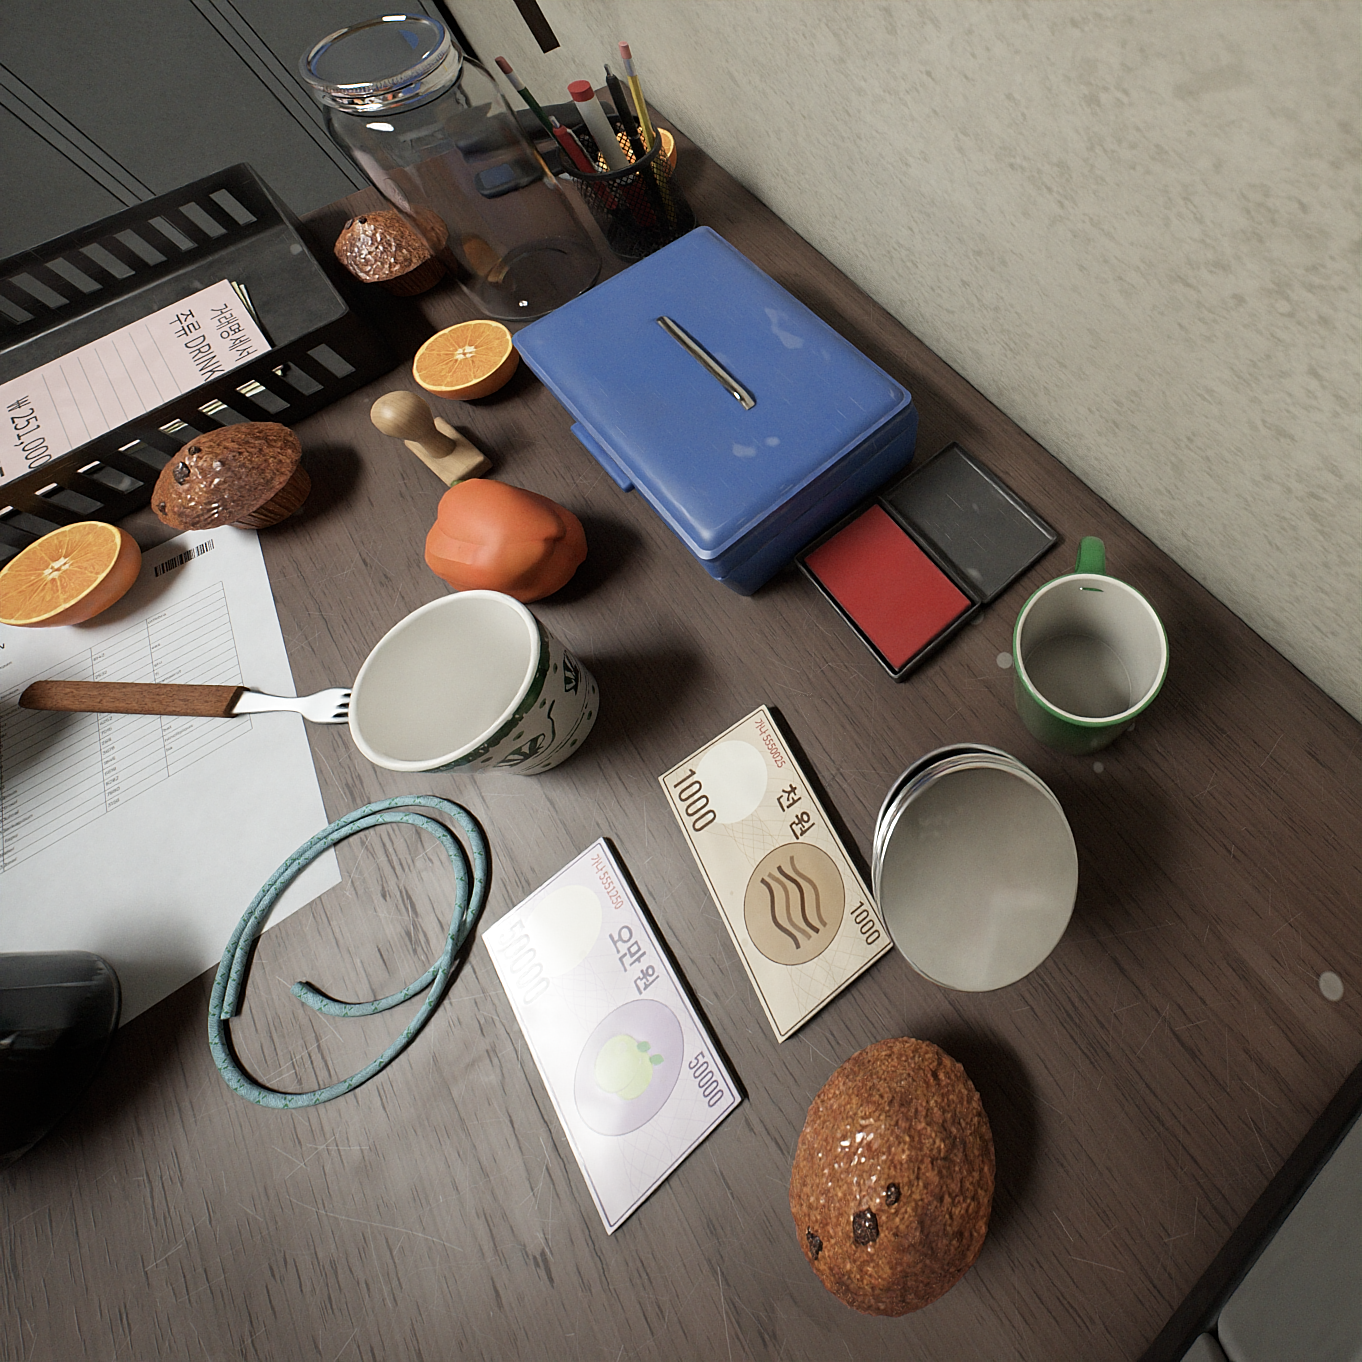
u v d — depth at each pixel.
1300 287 0.287
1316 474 0.344
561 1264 0.321
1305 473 0.349
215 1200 0.332
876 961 0.379
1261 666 0.461
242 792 0.424
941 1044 0.361
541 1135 0.344
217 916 0.391
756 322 0.511
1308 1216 0.292
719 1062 0.354
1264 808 0.417
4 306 1.263
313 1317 0.313
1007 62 0.336
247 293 0.636
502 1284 0.318
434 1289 0.317
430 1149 0.341
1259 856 0.404
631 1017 0.363
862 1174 0.292
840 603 0.472
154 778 0.428
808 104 0.513
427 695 0.401
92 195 1.254
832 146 0.524
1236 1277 0.298
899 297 0.594
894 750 0.435
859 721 0.444
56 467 0.476
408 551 0.507
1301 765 0.429
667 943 0.384
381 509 0.525
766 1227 0.327
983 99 0.365
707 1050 0.356
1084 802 0.419
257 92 1.316
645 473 0.446
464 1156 0.340
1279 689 0.453
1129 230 0.341
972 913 0.300
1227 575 0.461
